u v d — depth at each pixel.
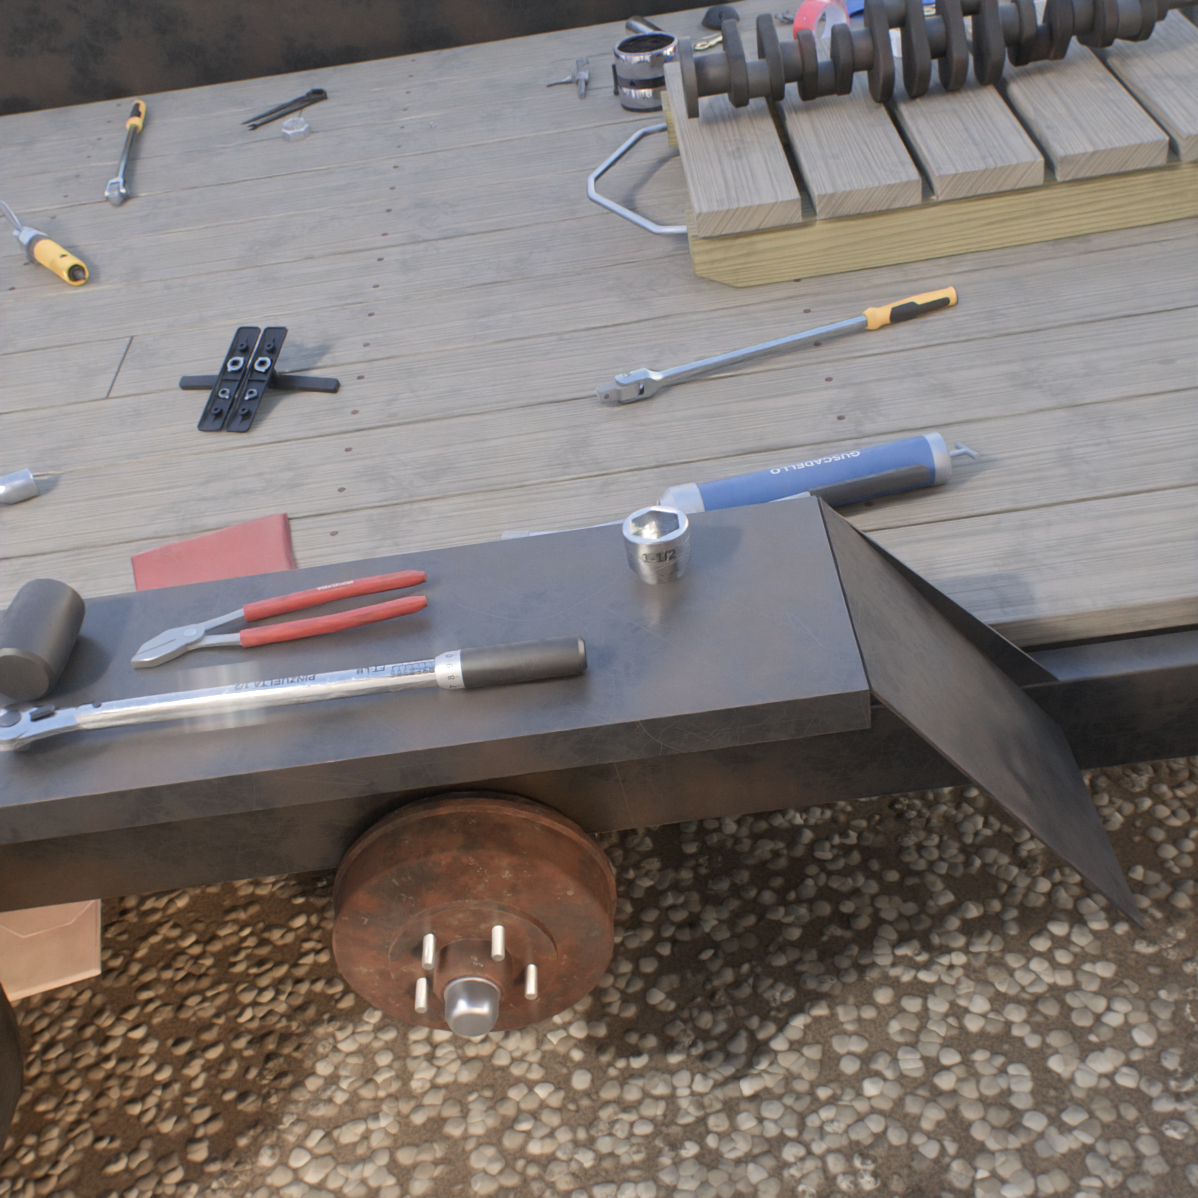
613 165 2.393
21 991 2.026
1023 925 1.892
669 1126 1.741
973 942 1.882
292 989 1.976
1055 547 1.574
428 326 2.173
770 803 1.556
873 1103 1.728
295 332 2.217
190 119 3.016
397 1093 1.828
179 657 1.266
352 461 1.909
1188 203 2.080
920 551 1.601
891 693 1.146
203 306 2.332
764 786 1.540
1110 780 2.060
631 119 2.689
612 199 2.432
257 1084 1.868
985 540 1.600
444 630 1.245
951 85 2.200
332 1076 1.861
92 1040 1.958
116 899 2.149
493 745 1.135
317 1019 1.932
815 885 1.988
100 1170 1.805
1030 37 2.177
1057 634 1.507
